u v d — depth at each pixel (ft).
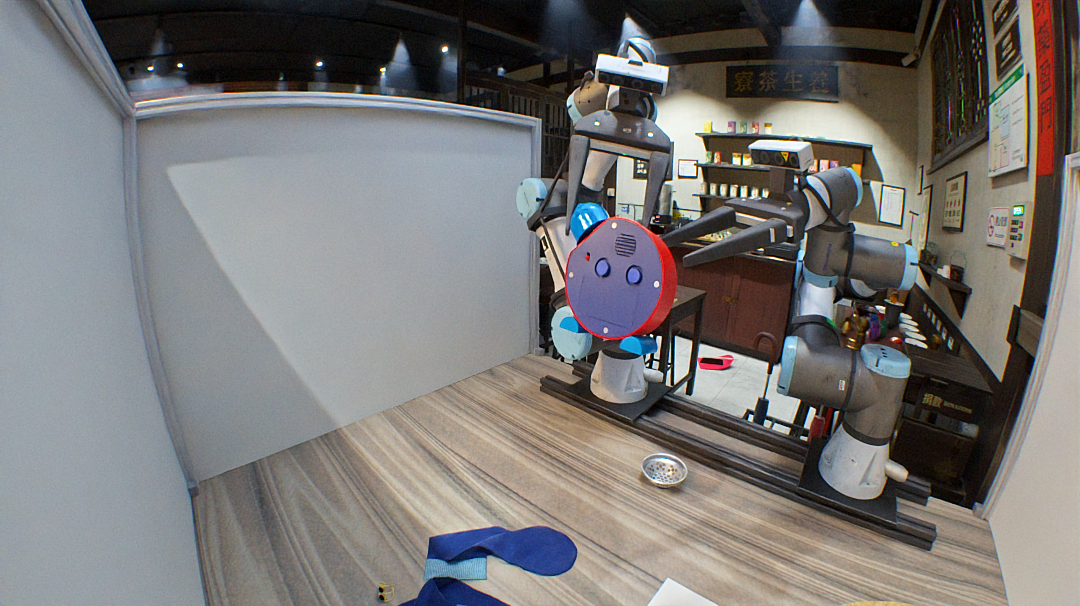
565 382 2.980
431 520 1.777
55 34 0.331
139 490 0.813
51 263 0.439
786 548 1.552
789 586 1.355
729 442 2.401
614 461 2.260
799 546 1.549
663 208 13.728
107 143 0.861
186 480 1.618
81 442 0.487
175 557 0.949
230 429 1.867
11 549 0.171
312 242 2.096
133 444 0.882
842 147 9.825
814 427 4.157
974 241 3.560
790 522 1.702
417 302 2.753
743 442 2.392
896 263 1.433
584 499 1.961
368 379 2.561
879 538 1.477
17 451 0.240
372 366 2.568
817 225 1.608
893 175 8.889
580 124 1.575
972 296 3.520
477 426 2.581
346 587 1.356
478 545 1.550
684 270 12.729
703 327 12.645
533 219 2.378
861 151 9.432
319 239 2.126
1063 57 1.024
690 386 9.425
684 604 1.354
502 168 3.081
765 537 1.636
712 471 2.139
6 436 0.220
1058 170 1.341
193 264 1.582
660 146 1.525
